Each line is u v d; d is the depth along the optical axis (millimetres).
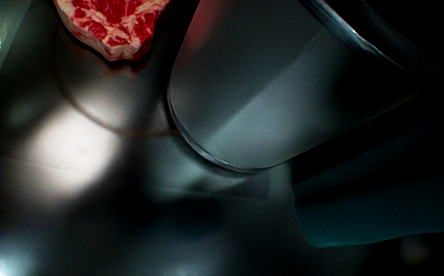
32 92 77
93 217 74
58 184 73
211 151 85
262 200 96
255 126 64
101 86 87
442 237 125
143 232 78
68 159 76
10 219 64
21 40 80
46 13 86
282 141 67
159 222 81
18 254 62
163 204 83
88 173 78
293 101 52
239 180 95
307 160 107
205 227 86
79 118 81
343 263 99
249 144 72
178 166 89
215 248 85
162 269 77
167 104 94
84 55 88
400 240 113
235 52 52
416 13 67
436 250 121
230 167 89
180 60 77
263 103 56
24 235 65
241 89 57
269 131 64
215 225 87
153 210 82
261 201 95
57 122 78
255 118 62
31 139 74
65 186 74
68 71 84
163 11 97
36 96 78
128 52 88
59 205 72
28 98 76
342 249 101
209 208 88
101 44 83
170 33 103
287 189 100
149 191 83
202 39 60
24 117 74
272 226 94
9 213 65
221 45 54
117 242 75
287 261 92
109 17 84
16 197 67
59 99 80
